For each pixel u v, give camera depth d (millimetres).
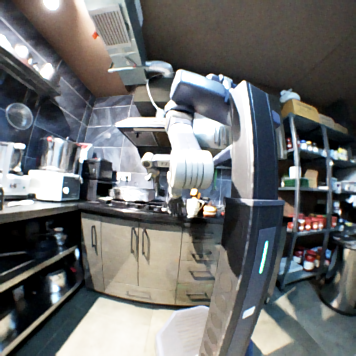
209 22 866
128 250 825
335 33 585
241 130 354
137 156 1487
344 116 1255
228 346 251
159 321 685
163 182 1461
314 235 1395
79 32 627
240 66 1372
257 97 342
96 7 432
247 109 327
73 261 986
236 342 258
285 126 1350
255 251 282
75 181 919
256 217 285
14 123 570
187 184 270
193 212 885
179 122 424
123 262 817
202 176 267
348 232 949
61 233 821
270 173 330
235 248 309
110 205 893
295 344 407
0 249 382
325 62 883
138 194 1014
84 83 1240
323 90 1266
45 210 536
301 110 1065
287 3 535
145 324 645
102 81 1256
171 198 645
